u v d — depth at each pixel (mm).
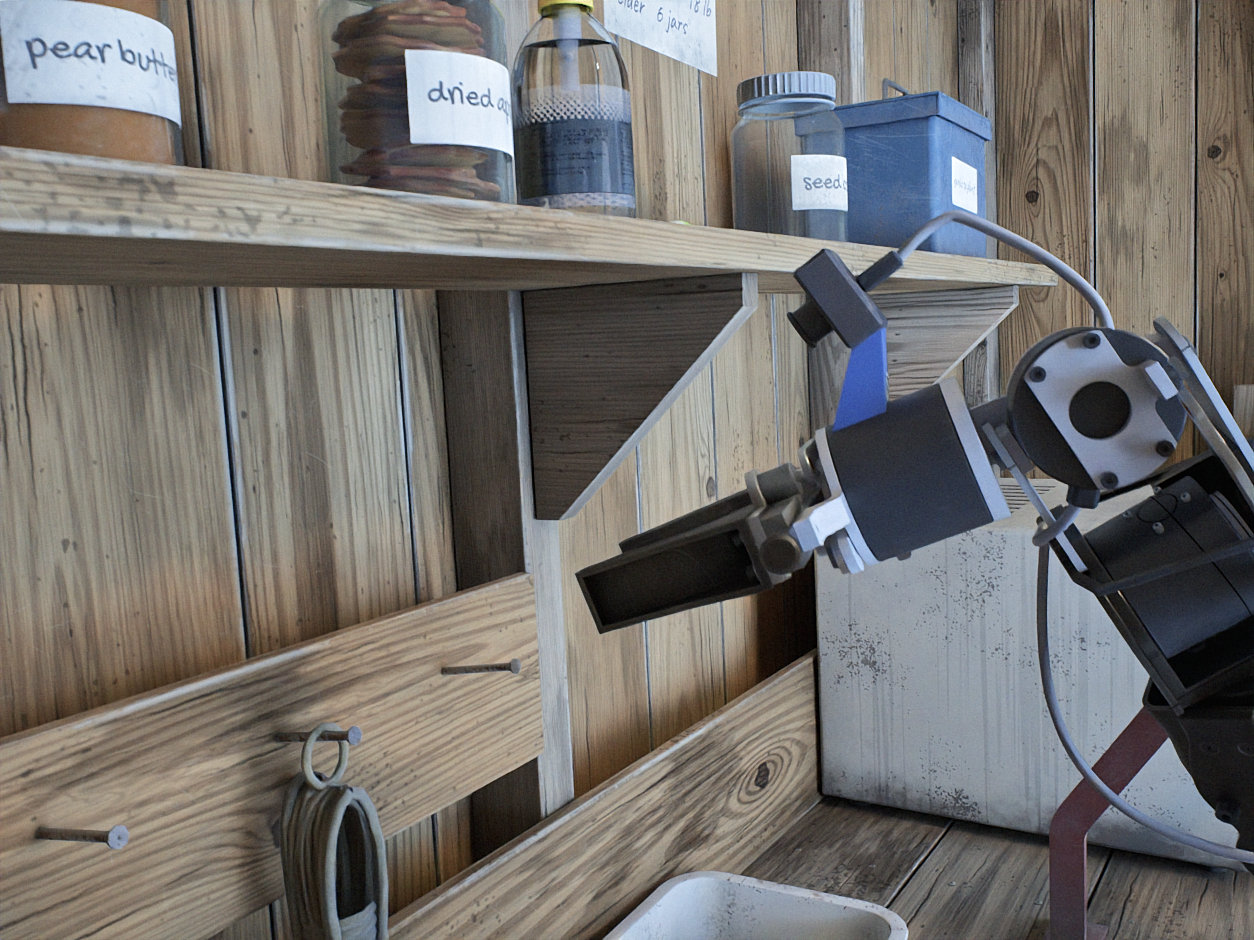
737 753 970
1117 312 1687
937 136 942
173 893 508
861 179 975
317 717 577
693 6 1035
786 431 1222
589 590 438
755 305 659
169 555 590
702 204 1058
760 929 840
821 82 810
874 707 1071
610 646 941
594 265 519
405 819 632
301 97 658
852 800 1116
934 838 1034
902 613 1045
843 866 990
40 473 532
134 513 573
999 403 448
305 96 660
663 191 999
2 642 518
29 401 527
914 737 1053
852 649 1076
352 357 695
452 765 664
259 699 546
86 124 348
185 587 599
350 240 375
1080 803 811
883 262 425
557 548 770
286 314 652
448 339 755
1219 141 1589
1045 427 396
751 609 1159
